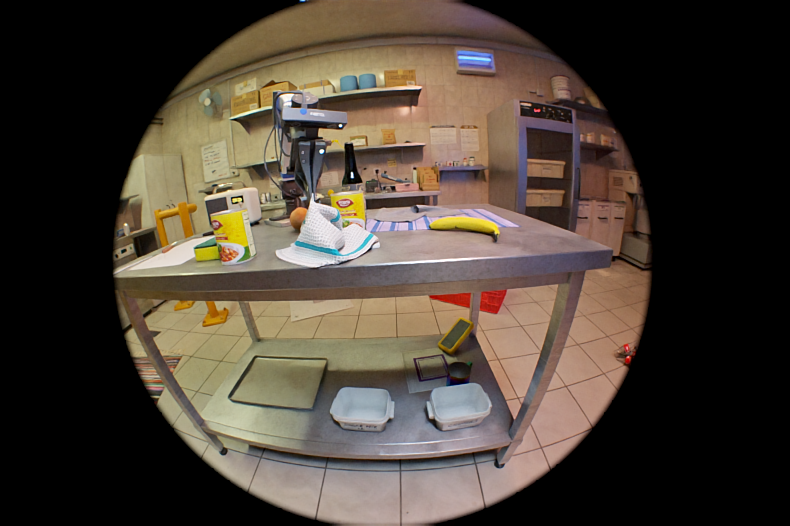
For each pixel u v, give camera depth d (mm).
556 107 1693
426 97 2345
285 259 418
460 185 2662
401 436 684
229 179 2697
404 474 721
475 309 1100
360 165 2627
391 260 380
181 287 401
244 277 386
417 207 805
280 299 448
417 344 1145
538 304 1769
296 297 445
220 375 1240
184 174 2665
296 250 433
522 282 421
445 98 2338
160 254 588
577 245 382
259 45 1857
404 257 389
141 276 400
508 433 629
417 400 826
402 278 377
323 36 1968
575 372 1040
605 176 2481
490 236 478
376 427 684
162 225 1845
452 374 882
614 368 960
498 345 1389
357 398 802
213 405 774
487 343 1423
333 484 685
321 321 1828
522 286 423
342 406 778
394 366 1013
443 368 971
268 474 696
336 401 738
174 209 1856
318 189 2706
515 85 2217
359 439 681
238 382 906
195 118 2406
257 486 632
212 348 1492
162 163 2215
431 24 1839
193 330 1704
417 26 1890
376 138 2522
